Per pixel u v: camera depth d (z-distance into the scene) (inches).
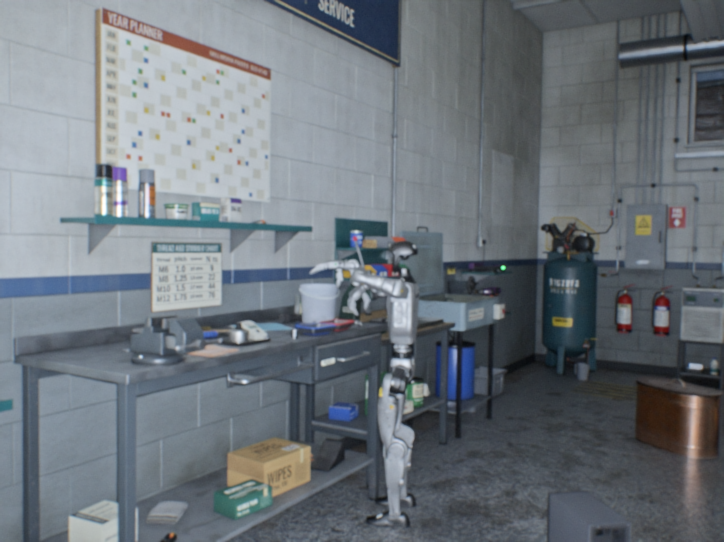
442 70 203.70
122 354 91.89
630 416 200.76
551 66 288.55
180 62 111.86
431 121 198.36
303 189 145.14
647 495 136.80
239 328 102.80
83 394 99.83
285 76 138.52
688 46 248.62
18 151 89.97
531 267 287.15
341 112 156.87
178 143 112.09
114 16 100.41
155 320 85.64
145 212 101.22
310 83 146.10
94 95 99.74
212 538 94.77
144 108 105.78
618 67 274.12
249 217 130.40
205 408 121.84
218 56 119.44
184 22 114.39
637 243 267.10
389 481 119.62
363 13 159.90
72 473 98.67
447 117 207.97
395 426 119.49
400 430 127.97
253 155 128.40
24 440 90.65
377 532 117.36
